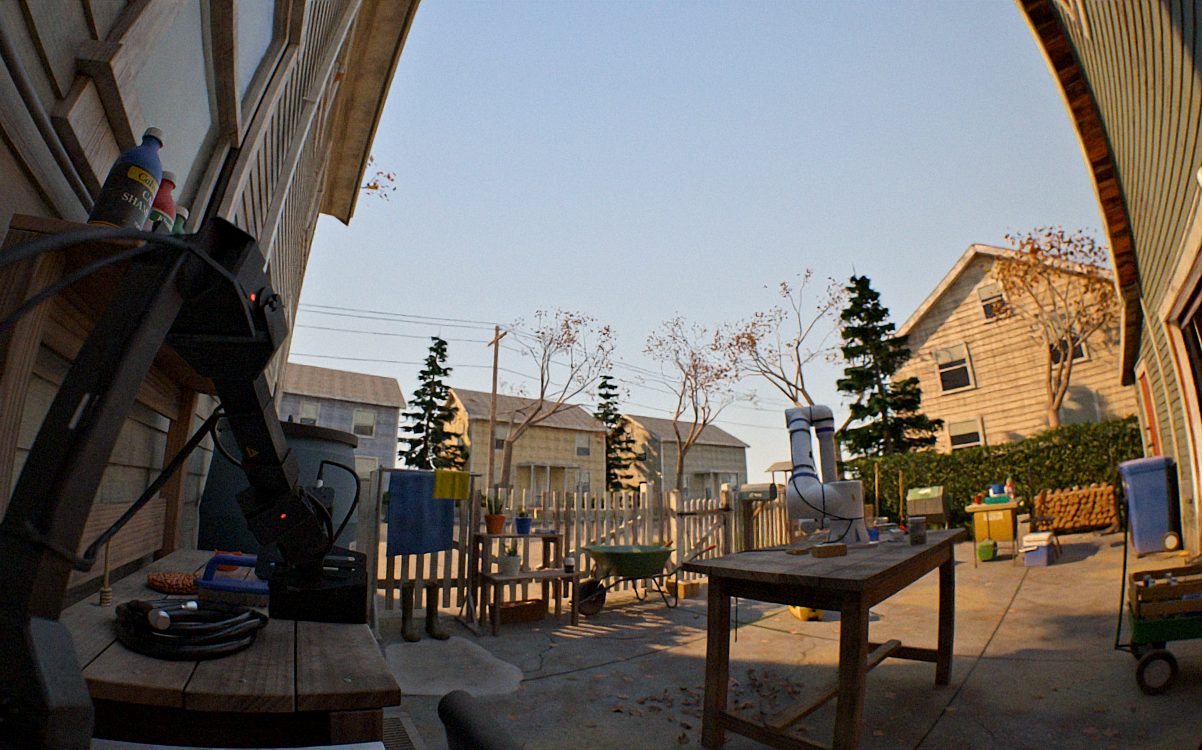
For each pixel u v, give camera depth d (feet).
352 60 14.384
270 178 7.009
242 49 4.373
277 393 16.908
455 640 9.404
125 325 0.670
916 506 19.284
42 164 1.291
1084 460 12.967
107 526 2.108
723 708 4.749
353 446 5.652
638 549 14.112
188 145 3.783
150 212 1.817
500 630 10.394
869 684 5.550
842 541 5.391
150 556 3.454
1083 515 11.817
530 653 8.752
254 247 0.907
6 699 0.347
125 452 2.810
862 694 3.333
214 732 1.197
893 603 9.843
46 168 1.329
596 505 14.590
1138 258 6.829
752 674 6.883
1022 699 3.473
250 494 1.313
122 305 0.695
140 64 1.719
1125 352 10.307
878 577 3.517
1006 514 15.230
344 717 1.278
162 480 0.903
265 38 5.100
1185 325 5.127
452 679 7.145
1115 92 4.275
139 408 3.045
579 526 14.103
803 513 5.905
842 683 3.457
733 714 4.552
